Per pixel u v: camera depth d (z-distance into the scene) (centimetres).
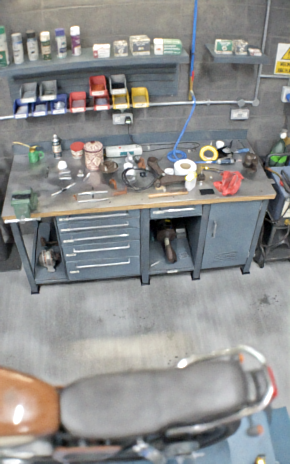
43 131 297.0
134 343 293.3
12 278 333.8
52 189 275.6
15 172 289.9
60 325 302.9
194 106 273.2
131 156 293.2
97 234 284.6
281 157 312.5
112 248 291.5
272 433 240.3
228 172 276.0
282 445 233.5
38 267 322.3
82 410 124.6
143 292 326.2
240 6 243.2
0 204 341.2
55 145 292.5
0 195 334.2
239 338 295.5
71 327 302.0
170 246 325.8
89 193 271.2
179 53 243.6
